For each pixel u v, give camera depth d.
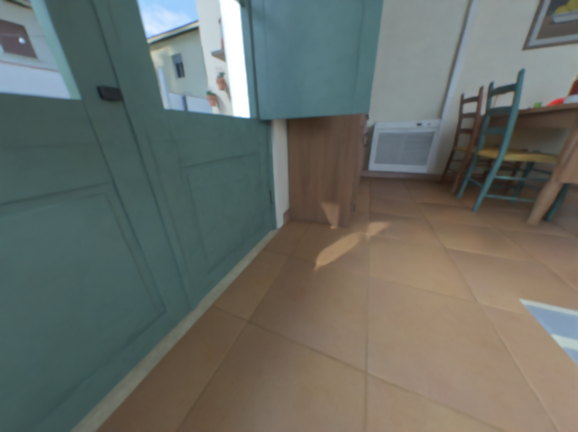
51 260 0.351
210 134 0.662
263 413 0.437
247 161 0.893
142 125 0.454
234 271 0.887
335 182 1.176
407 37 2.000
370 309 0.686
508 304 0.688
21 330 0.327
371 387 0.476
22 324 0.328
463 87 1.970
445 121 2.074
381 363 0.525
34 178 0.318
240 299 0.742
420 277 0.827
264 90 0.835
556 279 0.793
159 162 0.510
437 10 1.844
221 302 0.731
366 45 0.618
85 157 0.374
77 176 0.367
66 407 0.394
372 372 0.506
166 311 0.593
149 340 0.550
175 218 0.577
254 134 0.914
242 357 0.548
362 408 0.440
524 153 1.393
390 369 0.511
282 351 0.561
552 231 1.157
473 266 0.883
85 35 0.351
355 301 0.719
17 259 0.314
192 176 0.618
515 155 1.257
